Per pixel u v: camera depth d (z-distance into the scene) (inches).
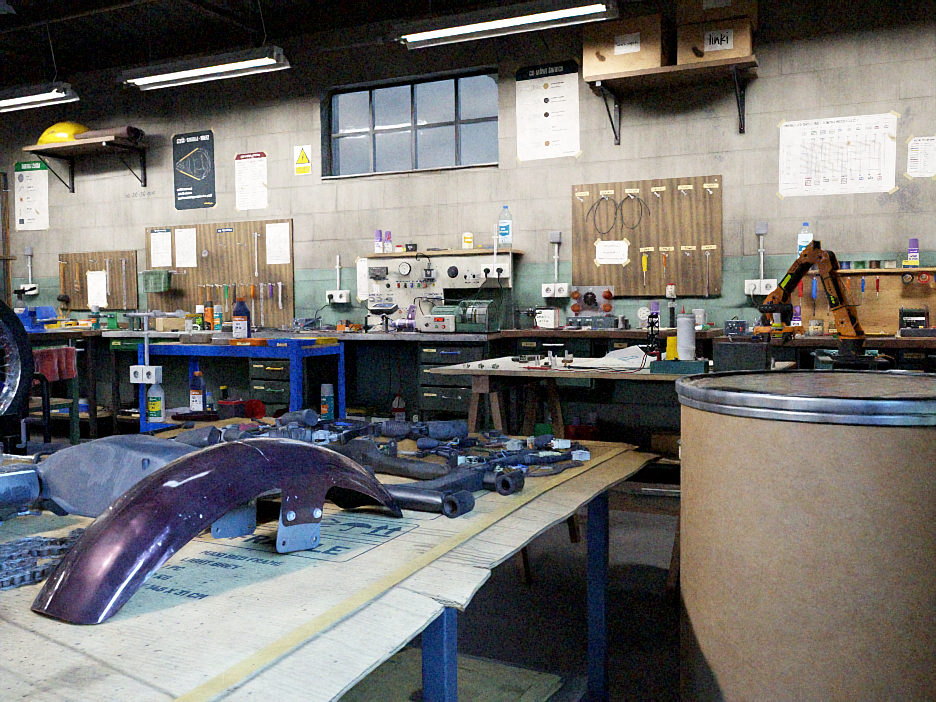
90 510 51.87
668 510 121.45
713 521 55.65
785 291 134.41
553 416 148.88
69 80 288.67
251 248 258.91
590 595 77.18
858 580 49.51
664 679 94.70
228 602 36.49
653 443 200.59
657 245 206.81
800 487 50.72
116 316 275.77
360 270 243.44
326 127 249.57
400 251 229.24
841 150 189.00
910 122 183.19
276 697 28.38
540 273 220.64
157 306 276.23
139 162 277.24
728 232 200.30
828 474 49.85
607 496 77.15
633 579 128.75
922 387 55.94
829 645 50.31
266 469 41.28
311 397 226.79
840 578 49.86
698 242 202.66
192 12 259.06
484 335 200.48
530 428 151.34
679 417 207.36
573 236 215.67
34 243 300.12
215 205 264.72
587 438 208.13
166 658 30.77
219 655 30.99
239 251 260.91
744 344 111.16
